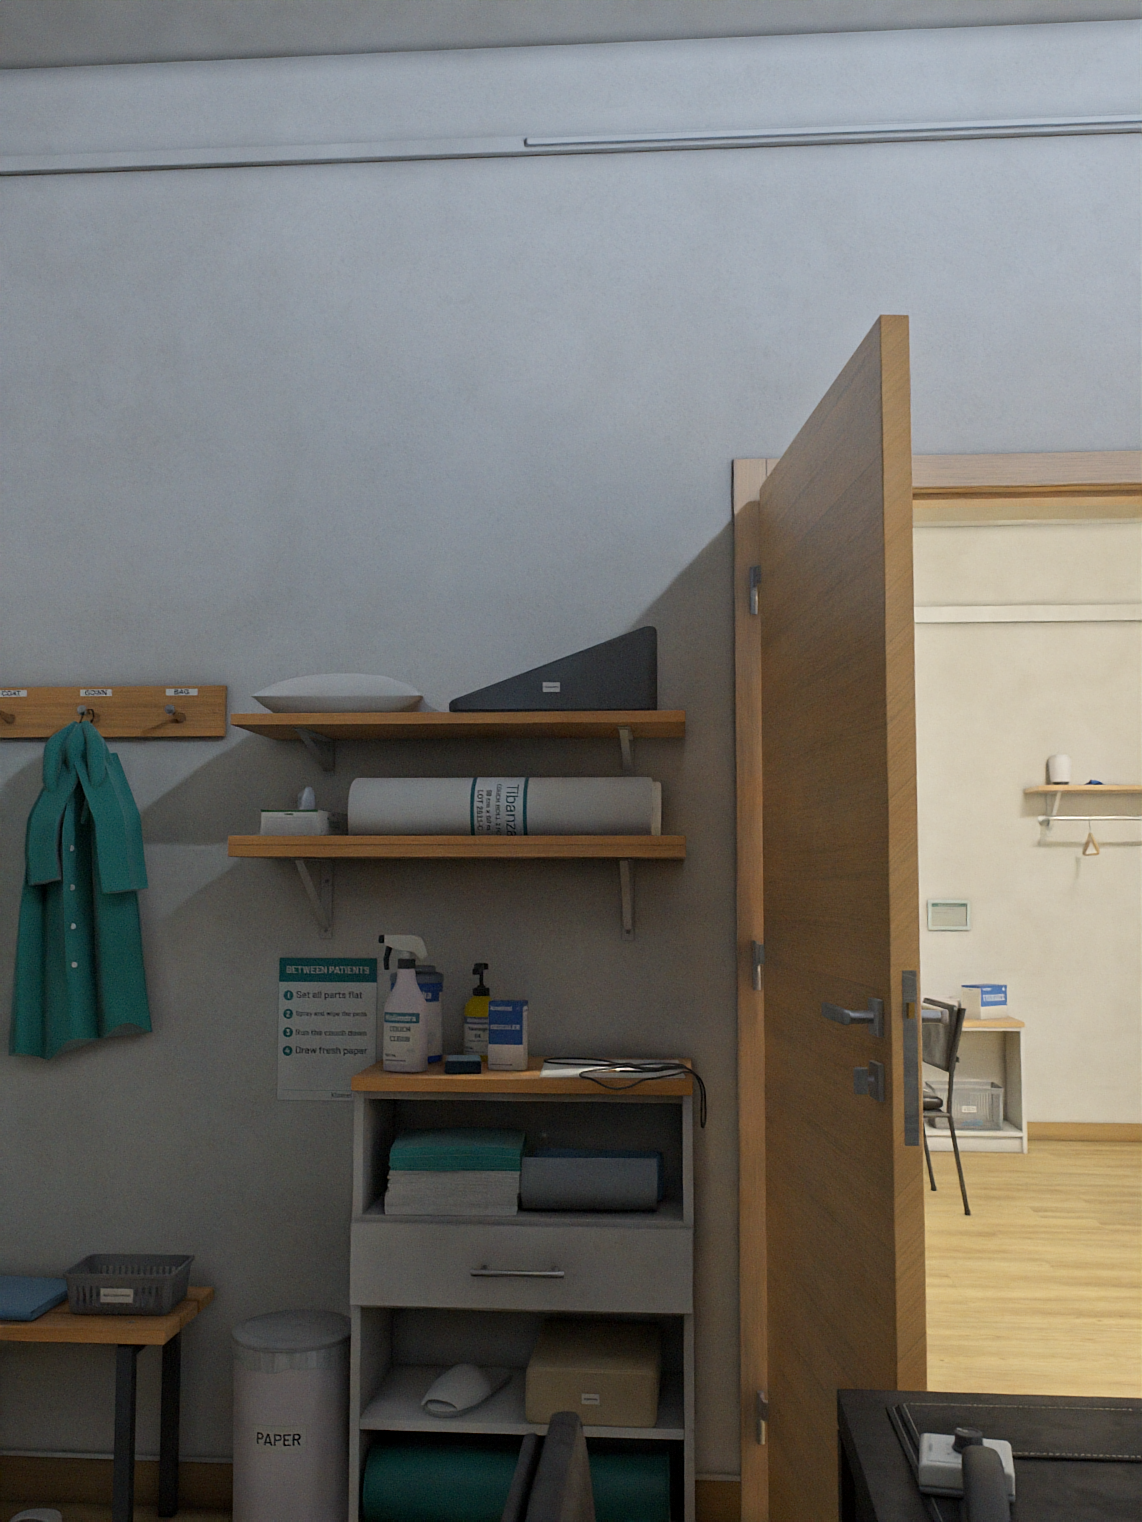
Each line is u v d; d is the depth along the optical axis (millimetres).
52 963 3049
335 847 2793
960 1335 4164
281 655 3150
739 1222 2968
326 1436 2753
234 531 3181
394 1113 3015
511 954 3059
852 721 2250
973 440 3066
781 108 3156
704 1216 2985
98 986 3066
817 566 2497
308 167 3233
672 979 3028
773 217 3139
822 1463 2419
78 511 3213
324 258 3213
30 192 3282
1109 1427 1496
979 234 3100
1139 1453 1428
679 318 3138
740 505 3083
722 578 3086
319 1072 3070
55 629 3196
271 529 3174
